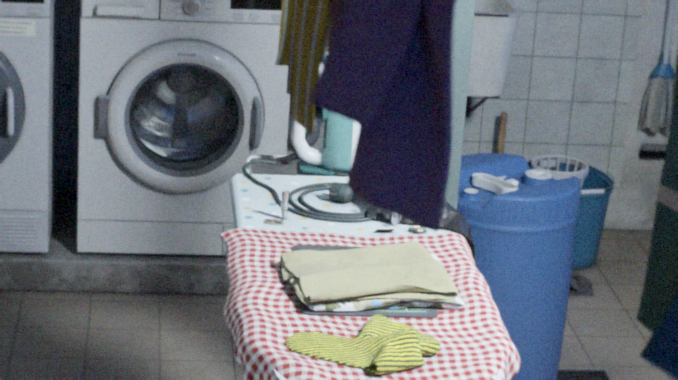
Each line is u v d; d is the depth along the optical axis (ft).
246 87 15.403
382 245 9.263
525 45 17.794
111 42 15.288
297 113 5.415
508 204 12.791
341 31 3.742
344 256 9.199
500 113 18.025
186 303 15.898
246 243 9.474
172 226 15.958
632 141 18.291
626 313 16.321
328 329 8.445
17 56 15.211
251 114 15.489
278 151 15.802
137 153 15.553
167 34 15.315
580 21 17.763
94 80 15.393
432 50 3.706
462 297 8.930
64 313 15.492
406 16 3.677
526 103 18.016
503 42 16.136
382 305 8.676
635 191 18.495
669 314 4.670
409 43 3.794
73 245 16.247
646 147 18.151
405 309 8.725
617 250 17.976
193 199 15.880
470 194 13.008
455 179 11.519
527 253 12.932
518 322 13.112
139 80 15.293
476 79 16.262
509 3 16.489
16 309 15.506
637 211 18.579
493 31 16.070
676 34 17.923
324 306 8.614
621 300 16.633
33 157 15.550
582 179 17.599
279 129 15.730
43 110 15.407
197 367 14.577
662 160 18.402
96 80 15.395
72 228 16.684
